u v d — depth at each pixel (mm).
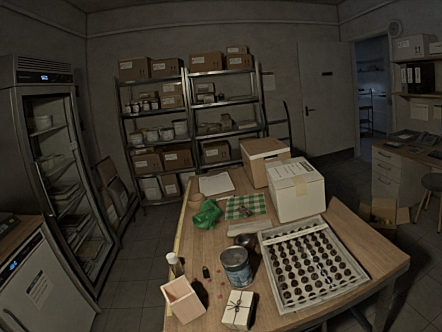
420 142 1984
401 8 2293
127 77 1915
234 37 2846
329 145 3367
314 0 3228
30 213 511
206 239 700
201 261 577
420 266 1220
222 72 2356
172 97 2241
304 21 3263
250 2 2898
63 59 1440
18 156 504
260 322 367
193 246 650
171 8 2423
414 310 865
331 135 3368
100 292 789
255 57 3000
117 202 1671
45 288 330
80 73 1797
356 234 709
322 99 3256
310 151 3238
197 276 506
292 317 386
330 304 422
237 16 2837
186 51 2575
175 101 2259
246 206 955
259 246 677
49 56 1194
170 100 2233
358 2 3001
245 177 1291
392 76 2600
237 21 2820
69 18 1486
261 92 3076
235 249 539
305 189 837
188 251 618
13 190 457
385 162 2052
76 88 1482
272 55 3108
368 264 553
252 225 789
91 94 2004
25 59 574
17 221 379
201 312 368
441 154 1604
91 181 1173
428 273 1132
